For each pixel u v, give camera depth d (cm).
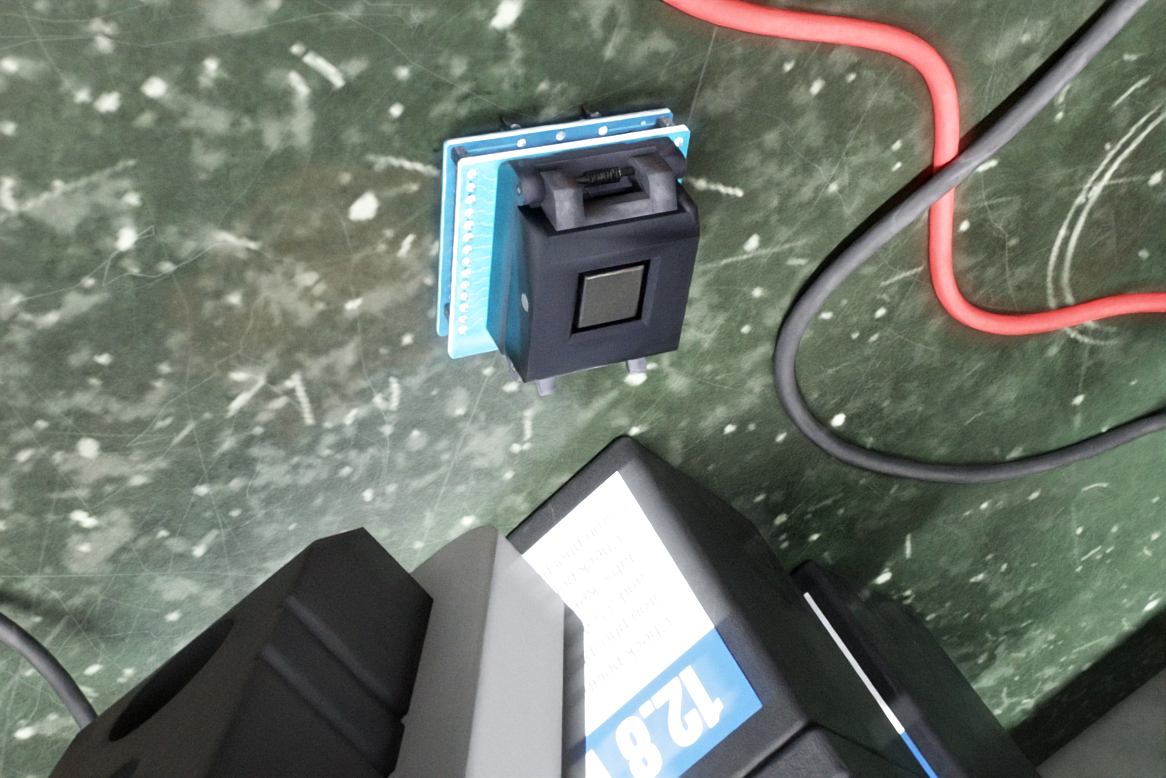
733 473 33.8
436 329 25.4
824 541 37.7
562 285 22.3
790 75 26.2
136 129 21.3
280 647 5.2
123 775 5.3
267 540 28.4
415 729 5.5
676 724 26.9
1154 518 45.0
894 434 35.7
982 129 29.5
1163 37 30.0
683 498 30.6
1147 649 51.7
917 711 34.3
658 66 24.7
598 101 24.7
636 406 30.6
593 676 28.5
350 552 6.3
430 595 6.8
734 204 27.8
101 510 26.0
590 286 22.7
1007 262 32.9
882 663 35.3
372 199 24.0
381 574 6.4
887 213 29.1
